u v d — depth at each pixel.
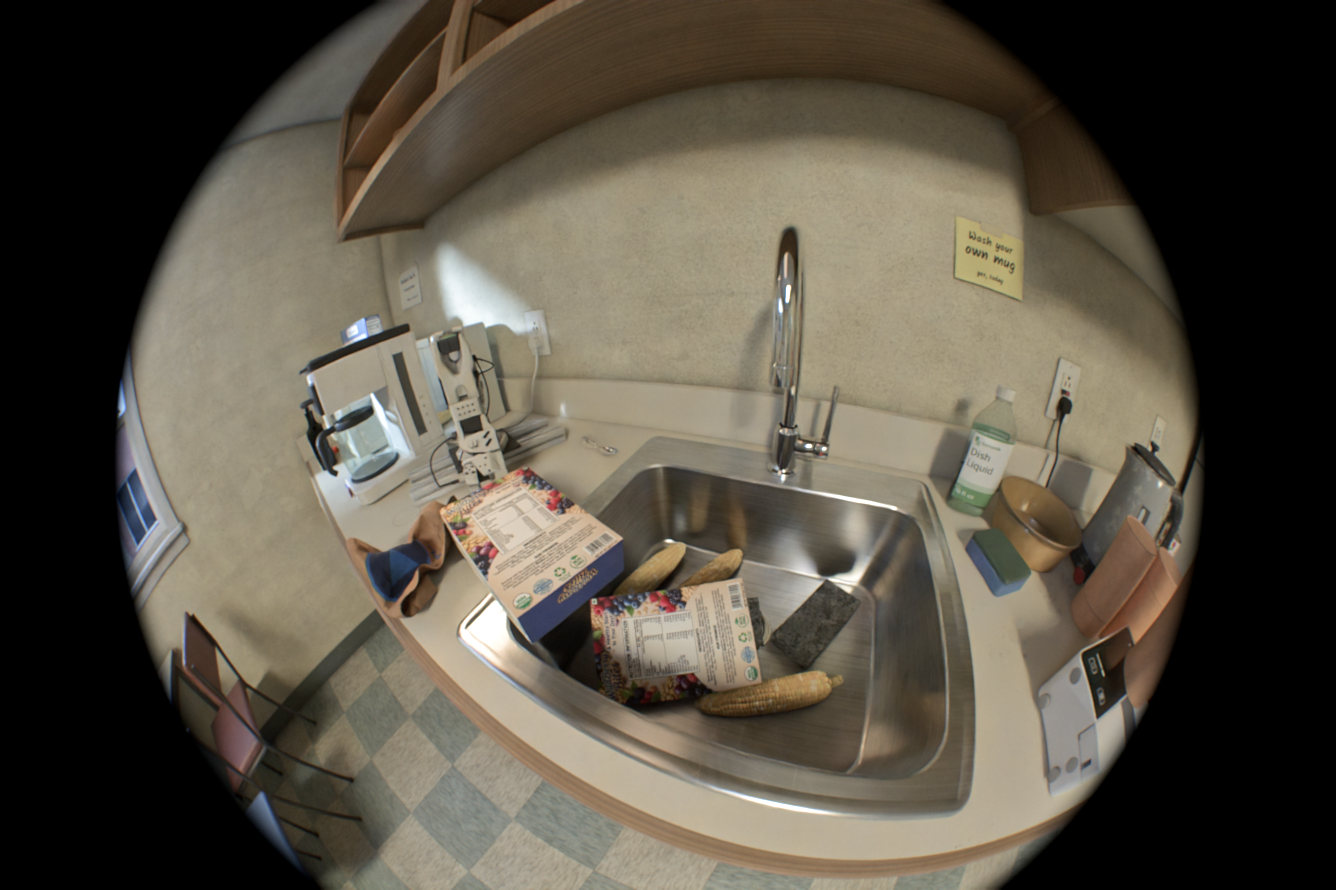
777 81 0.243
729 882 0.349
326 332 0.767
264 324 0.490
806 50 0.149
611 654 0.349
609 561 0.337
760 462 0.539
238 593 0.431
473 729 0.793
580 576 0.304
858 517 0.435
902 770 0.146
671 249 0.497
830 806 0.122
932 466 0.451
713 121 0.332
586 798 0.151
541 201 0.532
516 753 0.179
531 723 0.205
